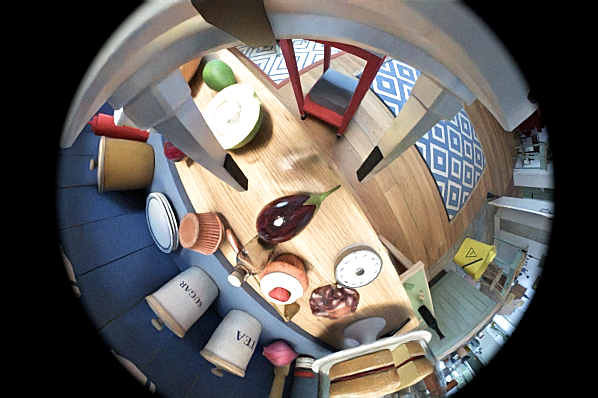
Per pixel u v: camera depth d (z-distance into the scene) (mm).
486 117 630
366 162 78
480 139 728
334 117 777
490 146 689
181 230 140
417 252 1014
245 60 977
